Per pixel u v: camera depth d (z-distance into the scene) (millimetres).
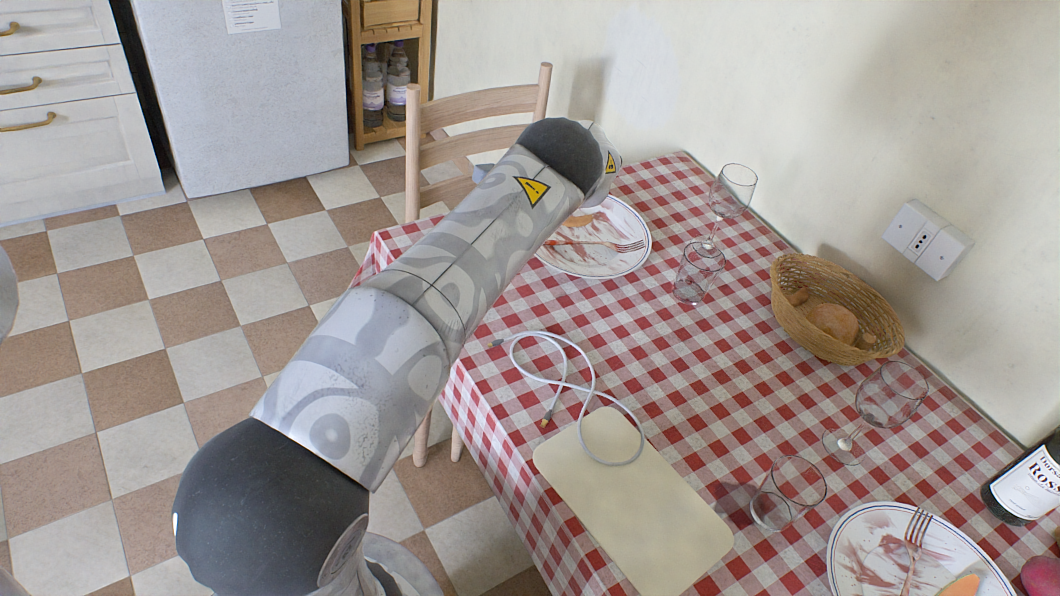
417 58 2695
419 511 1698
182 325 1969
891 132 1167
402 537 1648
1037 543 1007
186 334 1950
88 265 2066
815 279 1284
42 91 1864
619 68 1703
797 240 1398
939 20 1054
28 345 1852
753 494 990
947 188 1116
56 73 1853
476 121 2431
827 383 1157
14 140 1914
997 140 1035
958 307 1159
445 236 428
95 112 1968
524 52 2041
